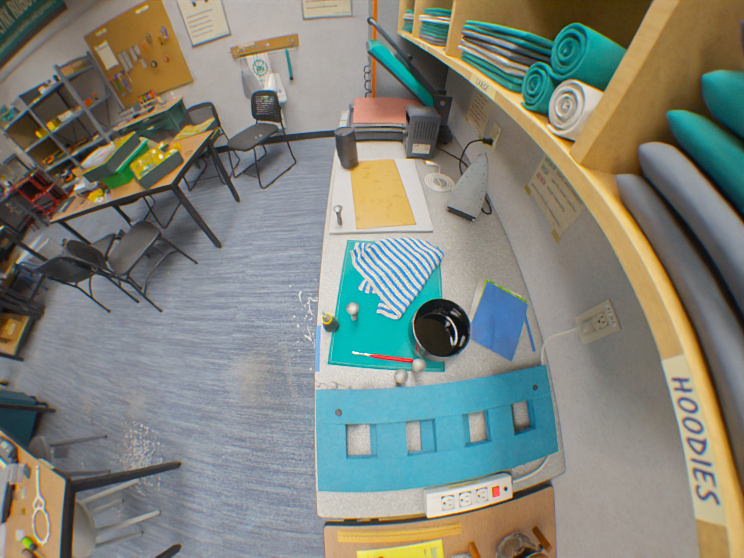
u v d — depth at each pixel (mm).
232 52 1427
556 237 508
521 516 368
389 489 366
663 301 81
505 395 457
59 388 926
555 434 401
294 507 859
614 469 254
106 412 943
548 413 427
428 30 471
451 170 929
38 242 1813
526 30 283
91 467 714
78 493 585
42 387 881
